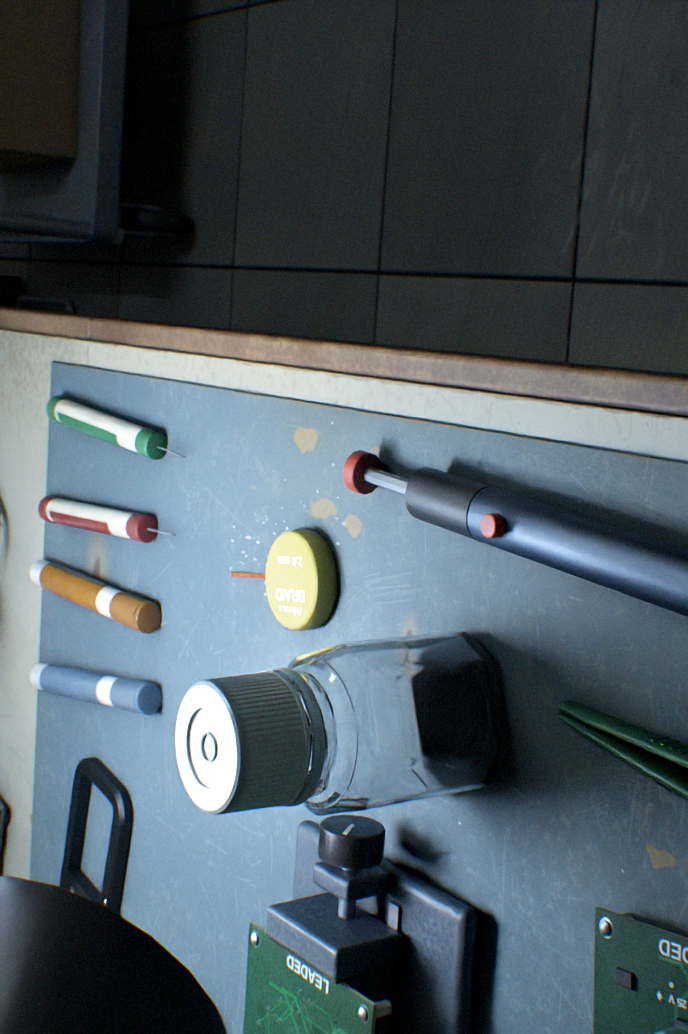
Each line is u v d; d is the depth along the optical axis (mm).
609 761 493
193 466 703
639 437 482
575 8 1554
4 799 889
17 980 431
